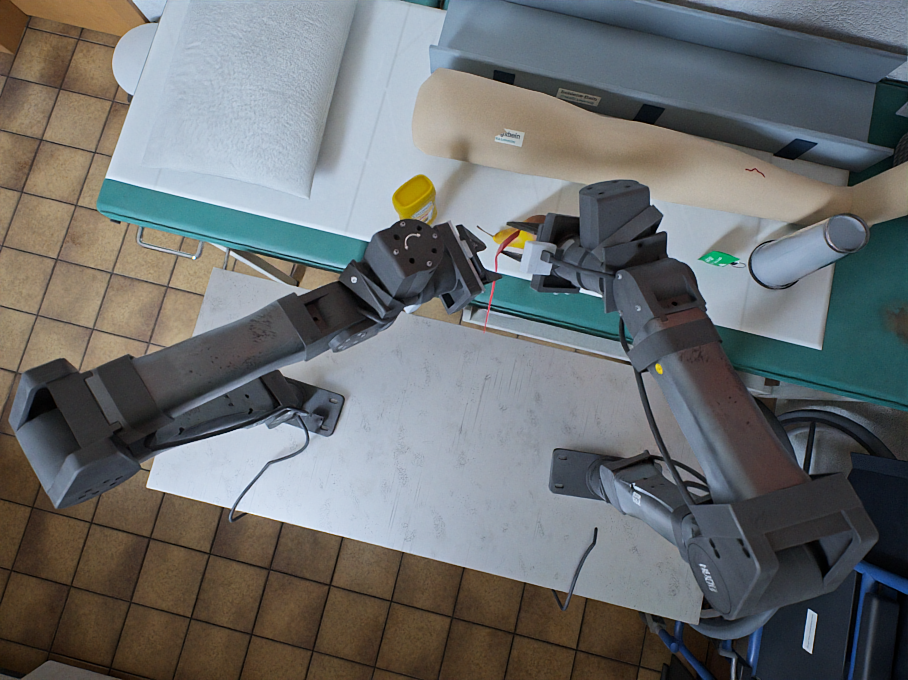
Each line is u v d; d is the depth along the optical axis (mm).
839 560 305
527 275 792
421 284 446
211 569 1367
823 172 813
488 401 744
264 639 1345
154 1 1136
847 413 1090
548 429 739
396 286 422
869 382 773
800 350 779
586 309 787
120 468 355
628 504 552
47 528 1381
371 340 755
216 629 1348
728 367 353
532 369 750
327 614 1352
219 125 735
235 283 766
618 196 417
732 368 354
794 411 1173
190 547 1374
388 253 409
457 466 732
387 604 1356
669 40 828
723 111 753
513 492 727
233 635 1346
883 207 680
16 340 1445
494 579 1363
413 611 1353
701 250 797
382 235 411
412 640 1344
